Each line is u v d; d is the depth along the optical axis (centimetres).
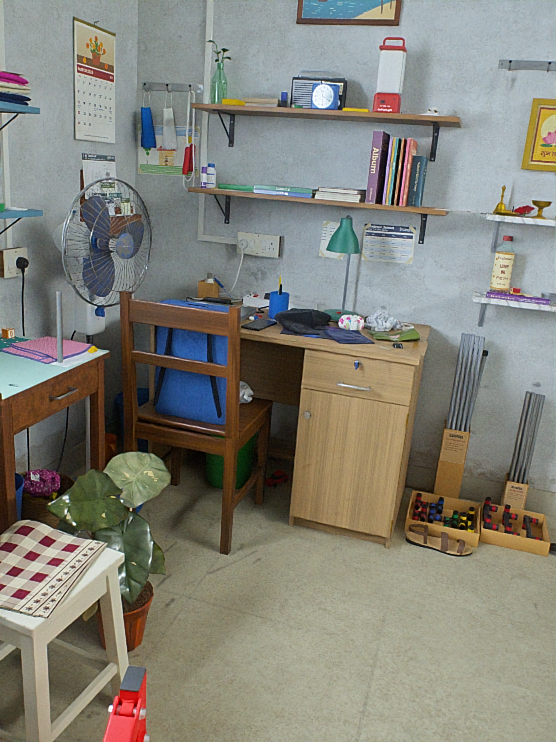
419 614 200.7
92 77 241.1
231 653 178.4
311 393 226.4
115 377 296.0
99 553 143.3
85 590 132.8
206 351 213.8
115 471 175.1
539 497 266.7
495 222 244.5
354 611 199.8
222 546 223.4
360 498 231.3
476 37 230.4
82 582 133.5
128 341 209.8
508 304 232.3
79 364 187.3
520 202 240.4
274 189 246.5
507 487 259.4
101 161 256.4
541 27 223.5
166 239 288.1
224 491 217.0
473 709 165.3
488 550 239.1
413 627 194.6
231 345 198.5
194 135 271.5
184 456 289.2
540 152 233.1
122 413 287.6
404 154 235.4
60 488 215.4
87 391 196.3
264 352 278.8
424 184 246.7
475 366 261.5
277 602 201.2
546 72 226.7
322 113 232.5
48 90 219.7
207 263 285.2
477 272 251.7
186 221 283.0
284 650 181.1
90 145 248.5
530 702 168.9
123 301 205.1
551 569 229.9
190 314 200.1
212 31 257.8
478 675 177.1
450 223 249.9
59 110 227.1
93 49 238.9
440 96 239.1
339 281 269.3
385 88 230.7
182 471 282.2
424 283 259.0
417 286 260.1
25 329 228.6
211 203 277.3
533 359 253.8
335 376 222.0
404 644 187.1
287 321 235.9
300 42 249.1
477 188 243.7
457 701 167.6
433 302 259.8
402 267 259.9
